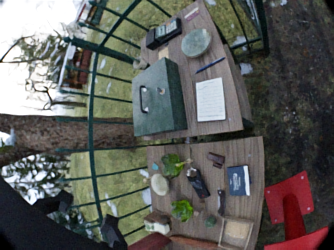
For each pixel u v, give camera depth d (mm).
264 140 970
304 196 592
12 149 856
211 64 440
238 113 375
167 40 608
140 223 2085
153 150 723
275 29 842
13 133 899
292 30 710
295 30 686
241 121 368
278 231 668
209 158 478
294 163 740
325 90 550
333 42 396
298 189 654
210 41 422
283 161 818
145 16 2346
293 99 789
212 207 453
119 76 2991
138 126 579
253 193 353
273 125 920
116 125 1966
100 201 726
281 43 824
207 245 399
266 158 937
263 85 992
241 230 342
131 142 2115
